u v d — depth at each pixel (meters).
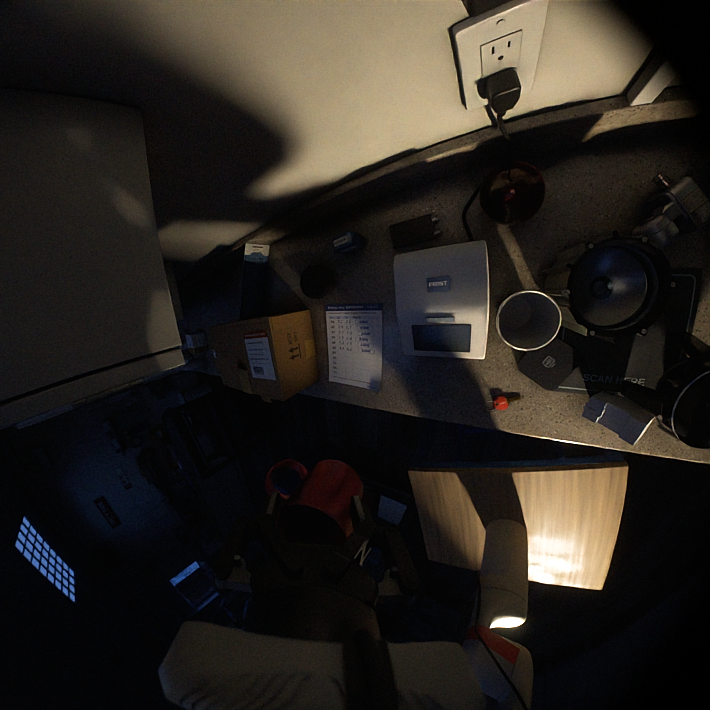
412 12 0.059
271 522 0.163
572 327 0.178
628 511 0.436
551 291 0.183
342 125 0.185
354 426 1.696
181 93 0.120
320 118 0.174
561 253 0.179
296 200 0.378
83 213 0.116
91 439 2.500
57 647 0.917
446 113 0.150
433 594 1.496
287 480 1.615
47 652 0.799
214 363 1.098
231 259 0.682
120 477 2.770
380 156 0.246
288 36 0.084
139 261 0.150
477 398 0.346
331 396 0.618
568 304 0.158
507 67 0.073
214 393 1.982
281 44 0.090
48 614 1.098
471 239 0.274
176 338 0.179
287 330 0.524
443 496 0.435
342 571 0.107
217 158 0.221
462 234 0.286
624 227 0.118
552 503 0.255
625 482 0.158
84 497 2.401
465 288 0.229
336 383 0.591
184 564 3.516
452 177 0.260
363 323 0.479
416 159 0.232
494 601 0.207
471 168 0.229
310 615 0.070
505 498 0.326
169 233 0.413
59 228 0.107
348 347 0.528
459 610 1.300
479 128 0.162
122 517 2.768
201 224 0.411
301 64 0.109
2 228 0.083
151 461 3.112
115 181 0.125
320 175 0.296
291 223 0.454
